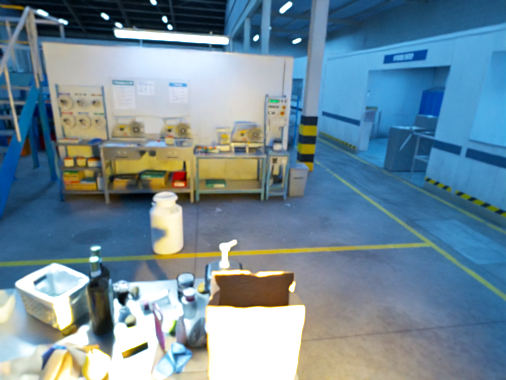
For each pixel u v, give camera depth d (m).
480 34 4.698
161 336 1.059
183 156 4.426
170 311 1.261
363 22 16.274
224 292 0.960
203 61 4.617
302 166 5.082
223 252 1.249
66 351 0.961
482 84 4.676
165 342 1.106
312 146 6.550
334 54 10.551
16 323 1.163
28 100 4.526
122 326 1.173
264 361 0.855
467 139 4.950
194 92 4.736
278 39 24.450
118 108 4.617
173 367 1.006
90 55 4.352
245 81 4.807
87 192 4.544
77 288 1.157
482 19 9.337
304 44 24.890
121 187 4.502
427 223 4.356
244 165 5.241
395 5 13.536
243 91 4.850
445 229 4.193
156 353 1.060
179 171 5.091
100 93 4.490
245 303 0.972
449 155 5.314
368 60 7.901
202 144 5.011
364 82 8.105
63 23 5.463
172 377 0.978
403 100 11.399
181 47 35.417
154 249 3.275
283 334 0.826
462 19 10.057
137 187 4.533
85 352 1.044
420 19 12.000
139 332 1.115
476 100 4.781
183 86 4.668
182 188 4.581
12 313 1.210
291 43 24.704
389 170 7.090
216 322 0.804
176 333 1.086
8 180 4.051
